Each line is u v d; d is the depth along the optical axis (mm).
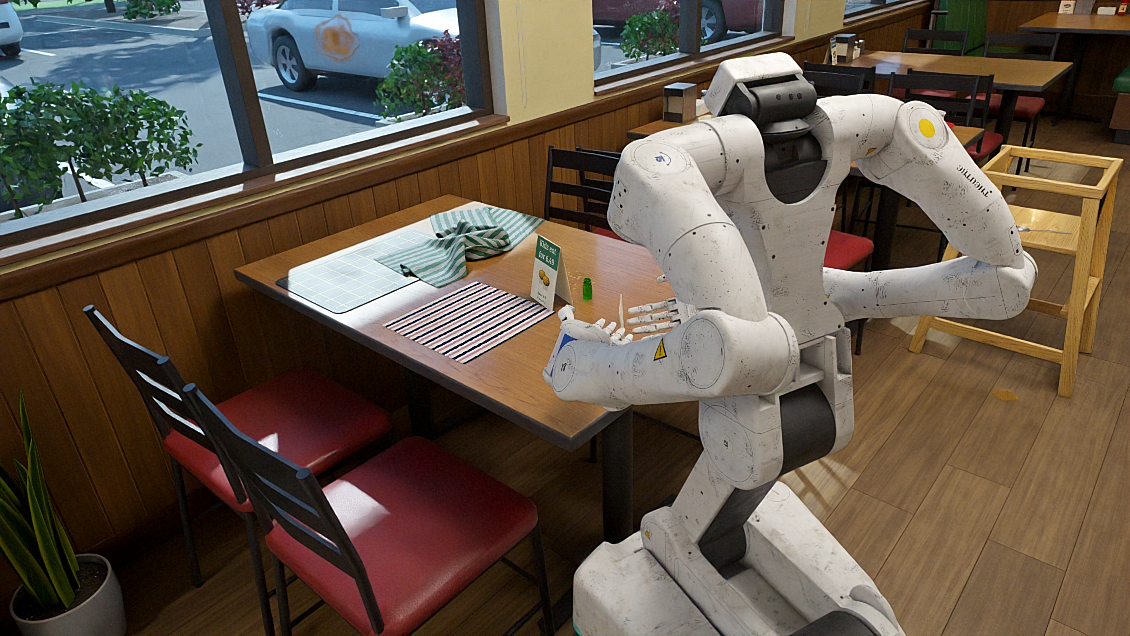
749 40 3938
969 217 1050
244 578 1952
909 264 3525
